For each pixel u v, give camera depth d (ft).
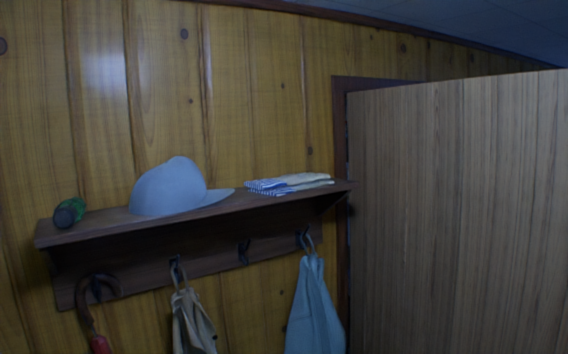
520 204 2.440
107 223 2.361
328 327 3.868
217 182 3.410
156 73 2.950
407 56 4.670
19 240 2.504
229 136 3.411
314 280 3.658
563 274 2.192
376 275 4.059
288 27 3.606
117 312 3.006
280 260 3.929
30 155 2.486
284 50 3.617
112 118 2.802
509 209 2.526
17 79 2.361
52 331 2.702
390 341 3.958
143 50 2.859
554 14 3.776
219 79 3.276
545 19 4.007
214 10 3.148
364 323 4.375
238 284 3.671
